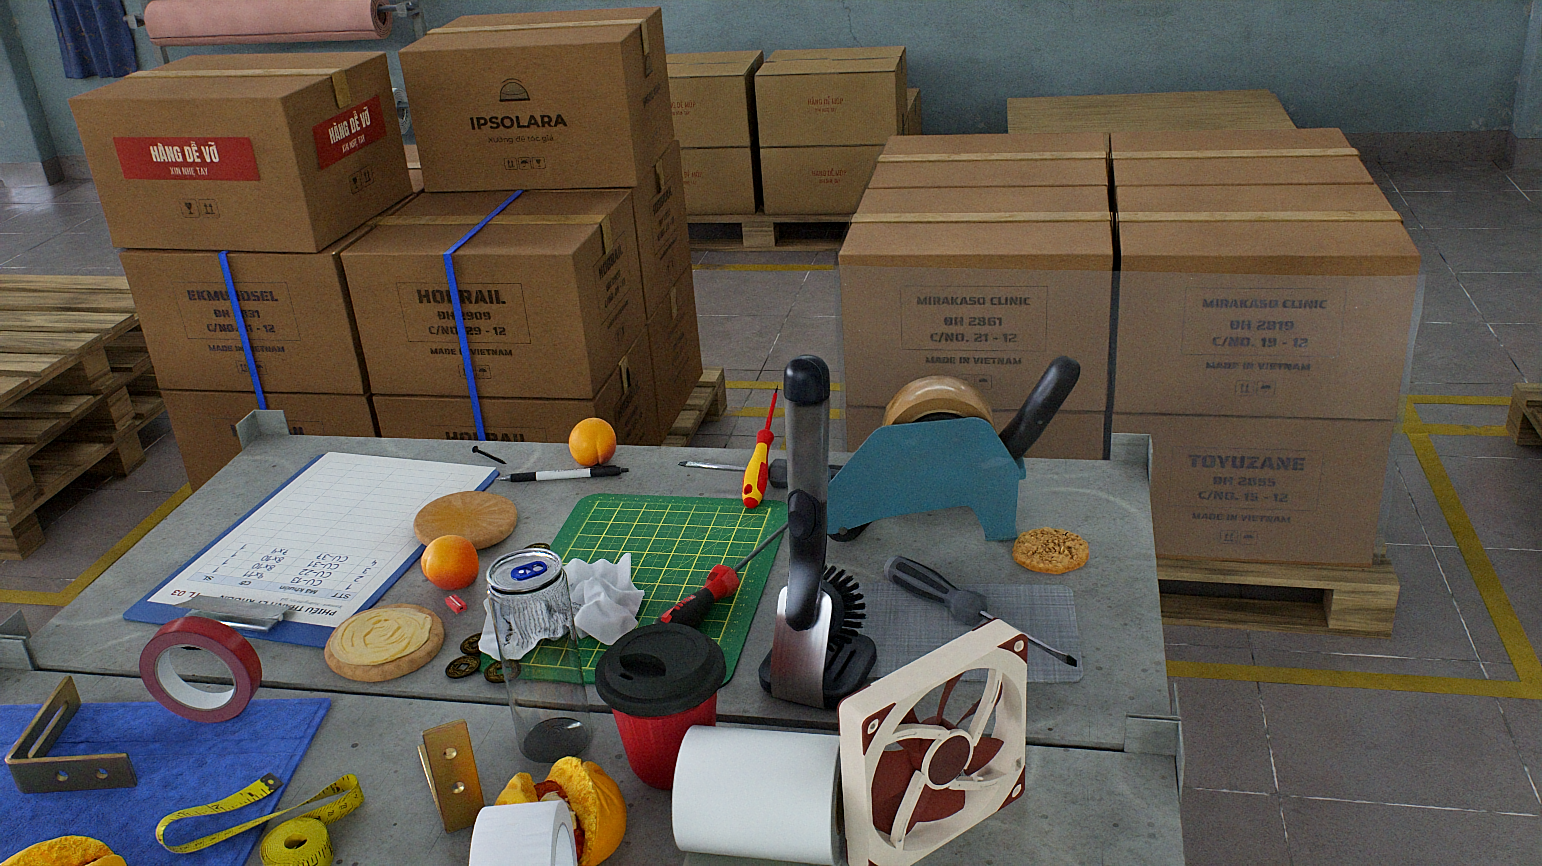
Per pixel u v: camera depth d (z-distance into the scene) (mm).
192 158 2809
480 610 1209
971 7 5484
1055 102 5296
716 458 1433
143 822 987
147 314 3020
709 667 948
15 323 3784
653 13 3247
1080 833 916
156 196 2886
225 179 2811
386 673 1121
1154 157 3024
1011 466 1213
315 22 5553
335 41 6099
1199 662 2683
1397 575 2899
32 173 6599
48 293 3992
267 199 2814
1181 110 5058
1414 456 3341
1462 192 5046
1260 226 2590
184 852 944
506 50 3001
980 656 869
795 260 4912
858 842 877
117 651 1193
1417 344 3909
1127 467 1353
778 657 1049
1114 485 1324
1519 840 2214
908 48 5609
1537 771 2351
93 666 1175
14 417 3803
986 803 930
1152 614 1131
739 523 1305
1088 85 5534
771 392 3936
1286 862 2208
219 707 1077
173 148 2811
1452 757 2396
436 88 3067
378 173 3049
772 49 5723
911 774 885
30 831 987
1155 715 972
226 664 1055
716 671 948
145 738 1074
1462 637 2695
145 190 2886
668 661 949
